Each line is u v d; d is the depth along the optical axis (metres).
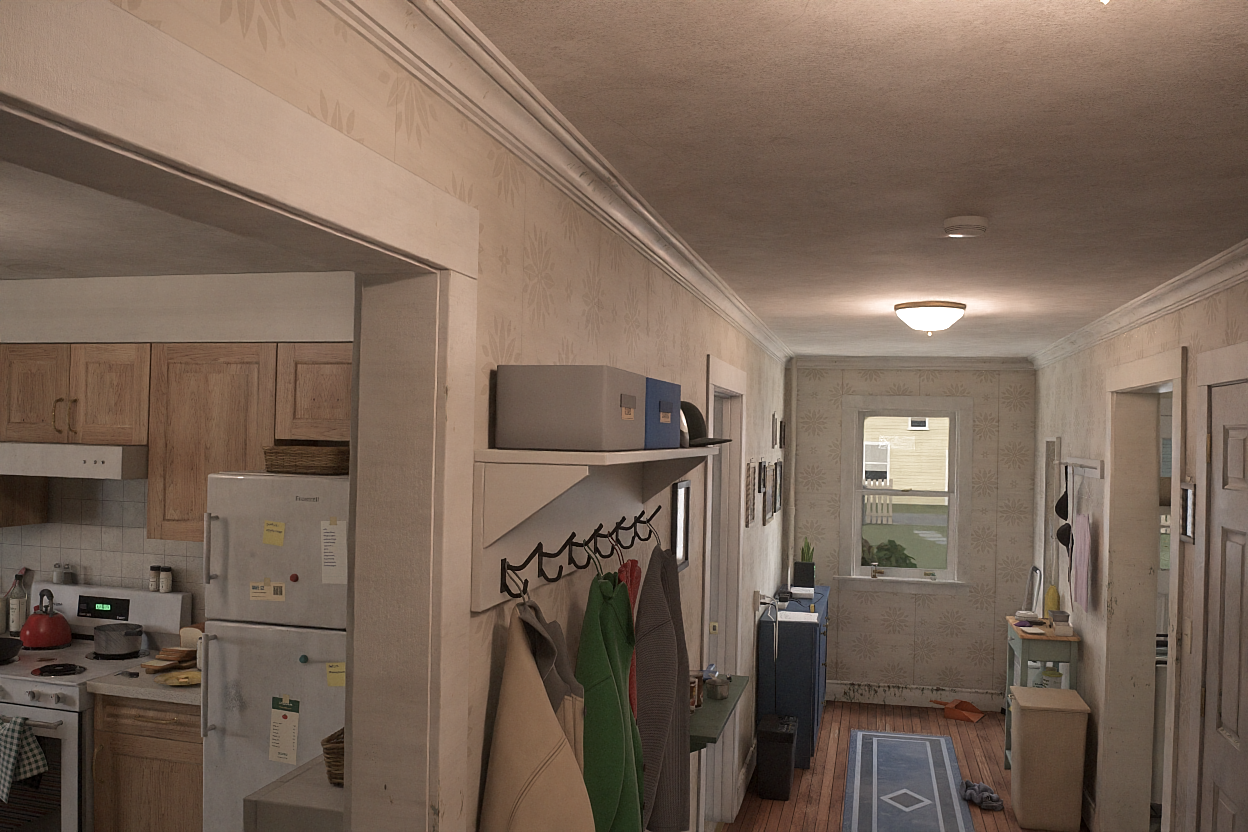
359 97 1.282
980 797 5.157
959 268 3.438
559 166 2.048
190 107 0.934
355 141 1.238
